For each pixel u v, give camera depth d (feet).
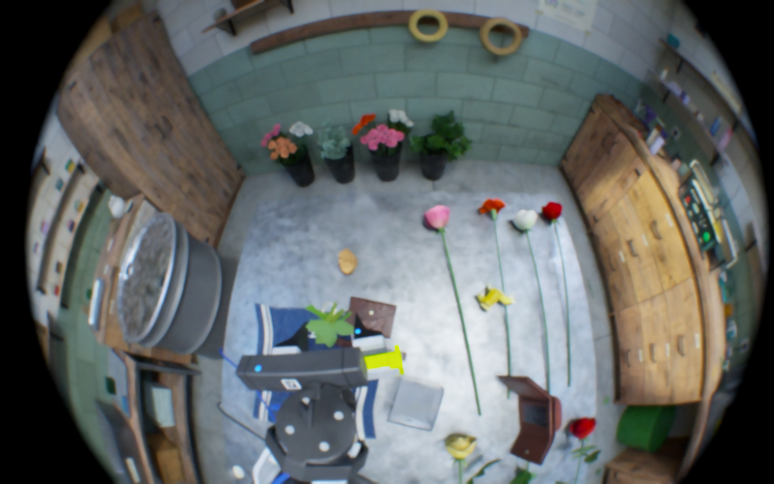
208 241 4.690
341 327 1.008
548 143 5.270
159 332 1.641
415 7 2.647
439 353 1.347
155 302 1.700
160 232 2.200
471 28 2.933
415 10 2.656
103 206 1.980
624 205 3.336
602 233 4.159
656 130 2.116
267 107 4.394
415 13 2.600
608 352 3.414
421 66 3.797
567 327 1.332
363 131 5.342
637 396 2.057
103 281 1.520
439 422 1.128
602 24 1.821
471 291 1.528
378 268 1.641
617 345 3.337
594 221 4.445
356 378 0.530
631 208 3.122
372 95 4.437
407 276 1.604
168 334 1.795
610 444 2.168
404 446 1.058
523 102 4.289
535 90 3.930
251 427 1.070
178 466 1.522
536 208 1.826
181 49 2.216
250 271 1.665
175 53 2.212
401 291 1.555
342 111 4.778
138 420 1.169
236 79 3.510
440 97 4.461
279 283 1.611
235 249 5.156
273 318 1.478
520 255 1.629
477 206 1.854
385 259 1.671
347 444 0.378
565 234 1.690
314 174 5.976
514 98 4.240
